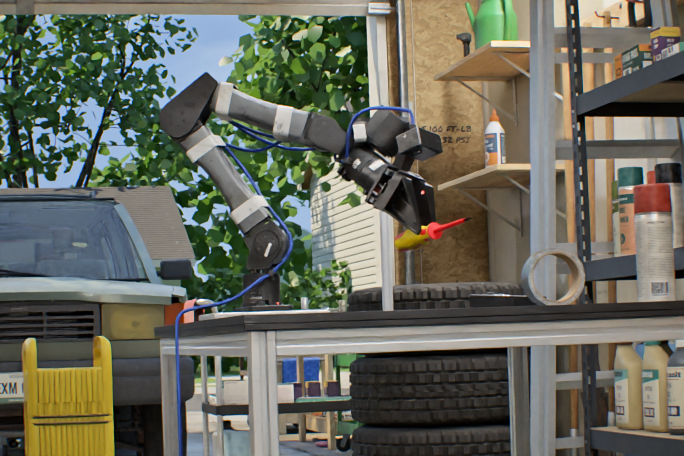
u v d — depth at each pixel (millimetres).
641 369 3786
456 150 6189
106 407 4732
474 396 5115
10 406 7627
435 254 6137
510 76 5819
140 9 5905
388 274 3479
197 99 2675
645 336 2308
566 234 5069
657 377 3640
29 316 7922
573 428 5006
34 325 7728
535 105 4157
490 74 5761
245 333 2224
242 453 6209
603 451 4874
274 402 2182
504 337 2269
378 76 6144
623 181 3768
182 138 2681
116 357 7837
